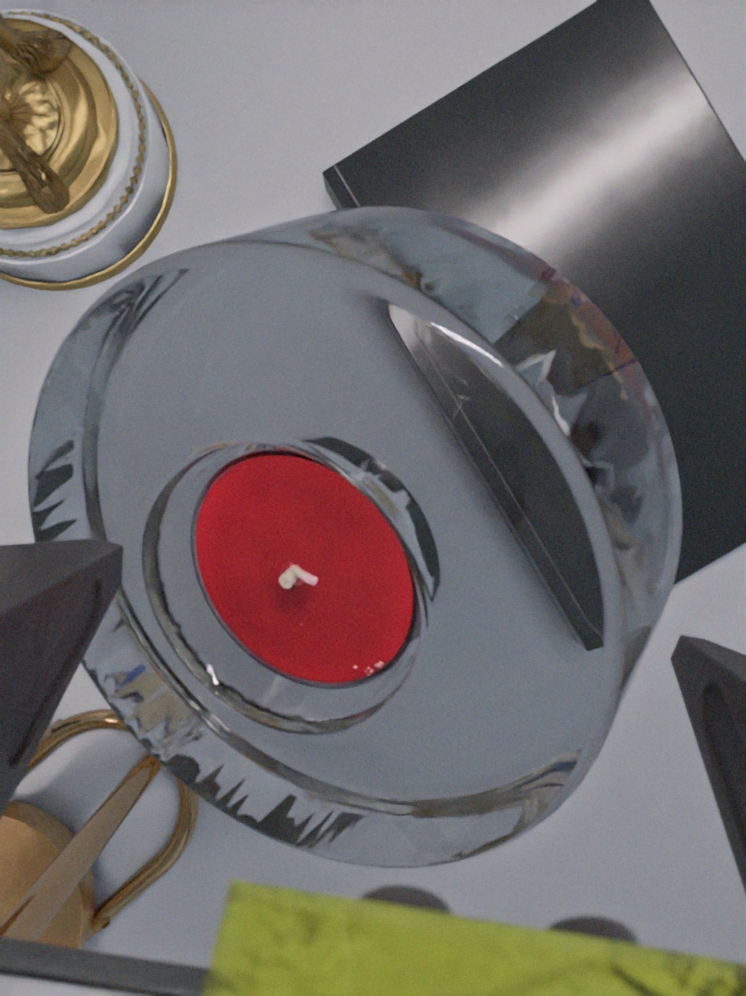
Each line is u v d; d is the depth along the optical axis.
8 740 0.091
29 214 0.289
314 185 0.329
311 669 0.123
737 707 0.106
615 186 0.307
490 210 0.308
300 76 0.329
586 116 0.307
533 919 0.330
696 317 0.307
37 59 0.277
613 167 0.307
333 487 0.109
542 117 0.307
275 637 0.124
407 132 0.308
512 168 0.307
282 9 0.329
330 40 0.330
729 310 0.307
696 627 0.330
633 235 0.307
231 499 0.118
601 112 0.307
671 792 0.330
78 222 0.294
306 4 0.330
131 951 0.329
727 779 0.107
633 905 0.330
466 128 0.307
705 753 0.113
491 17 0.330
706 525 0.308
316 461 0.109
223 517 0.120
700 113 0.305
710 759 0.111
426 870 0.329
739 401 0.307
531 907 0.330
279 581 0.117
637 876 0.330
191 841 0.329
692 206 0.306
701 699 0.117
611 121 0.306
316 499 0.111
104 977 0.058
